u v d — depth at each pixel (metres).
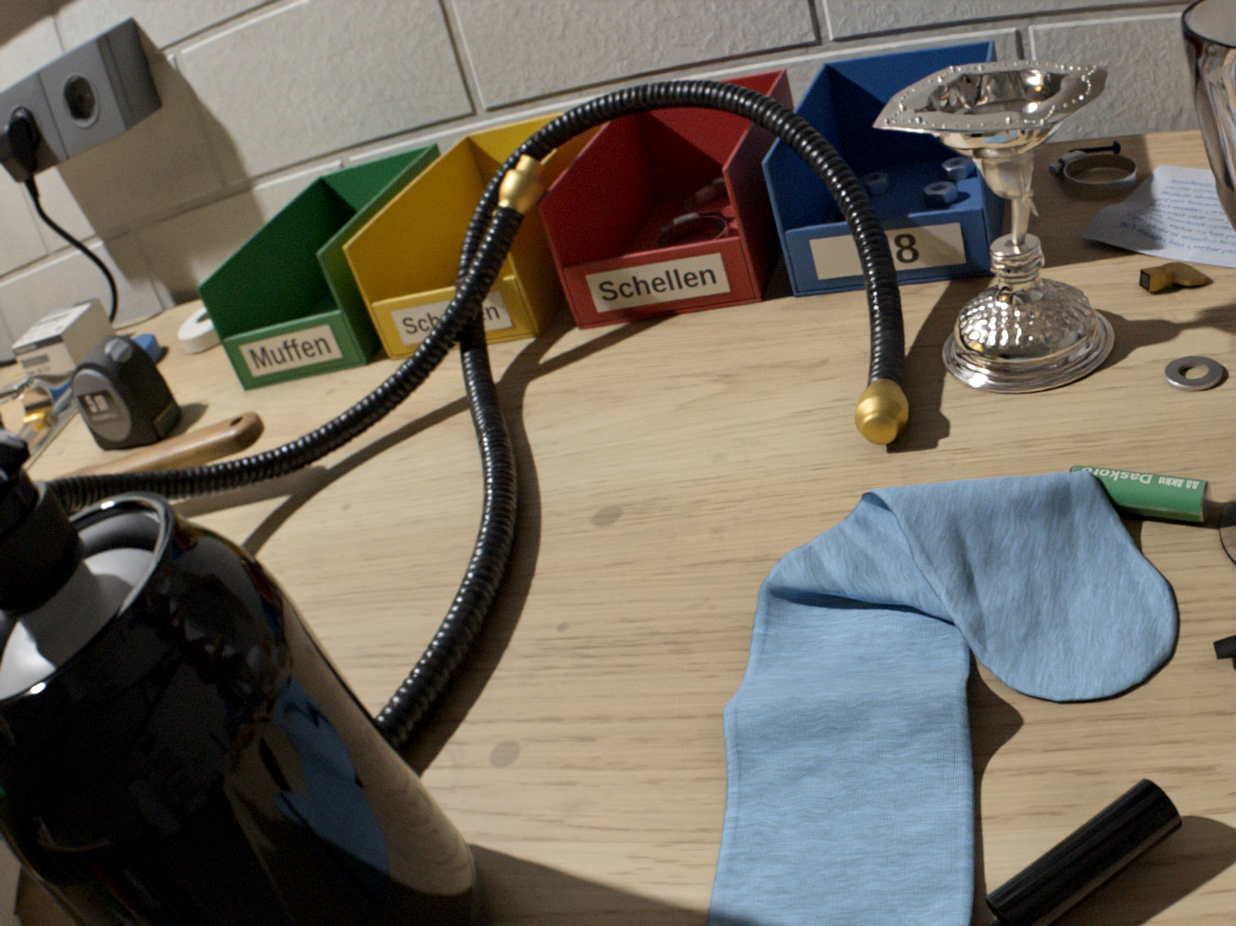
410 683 0.345
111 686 0.168
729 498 0.432
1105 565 0.376
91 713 0.164
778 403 0.482
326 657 0.235
